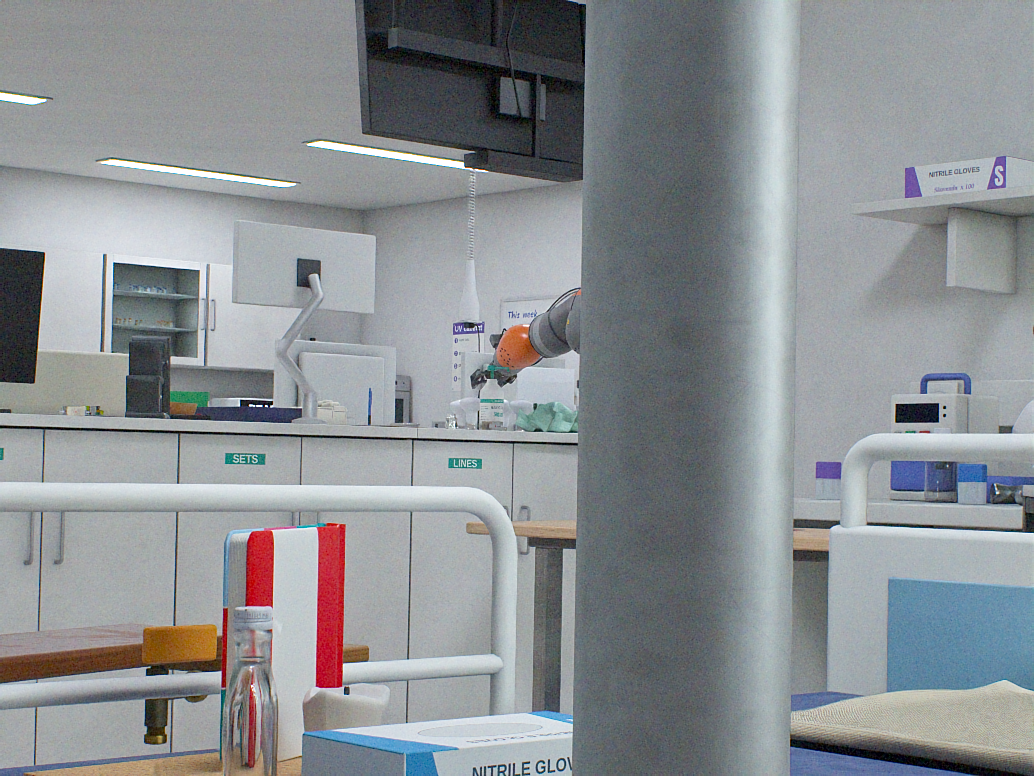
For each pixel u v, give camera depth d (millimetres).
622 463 248
